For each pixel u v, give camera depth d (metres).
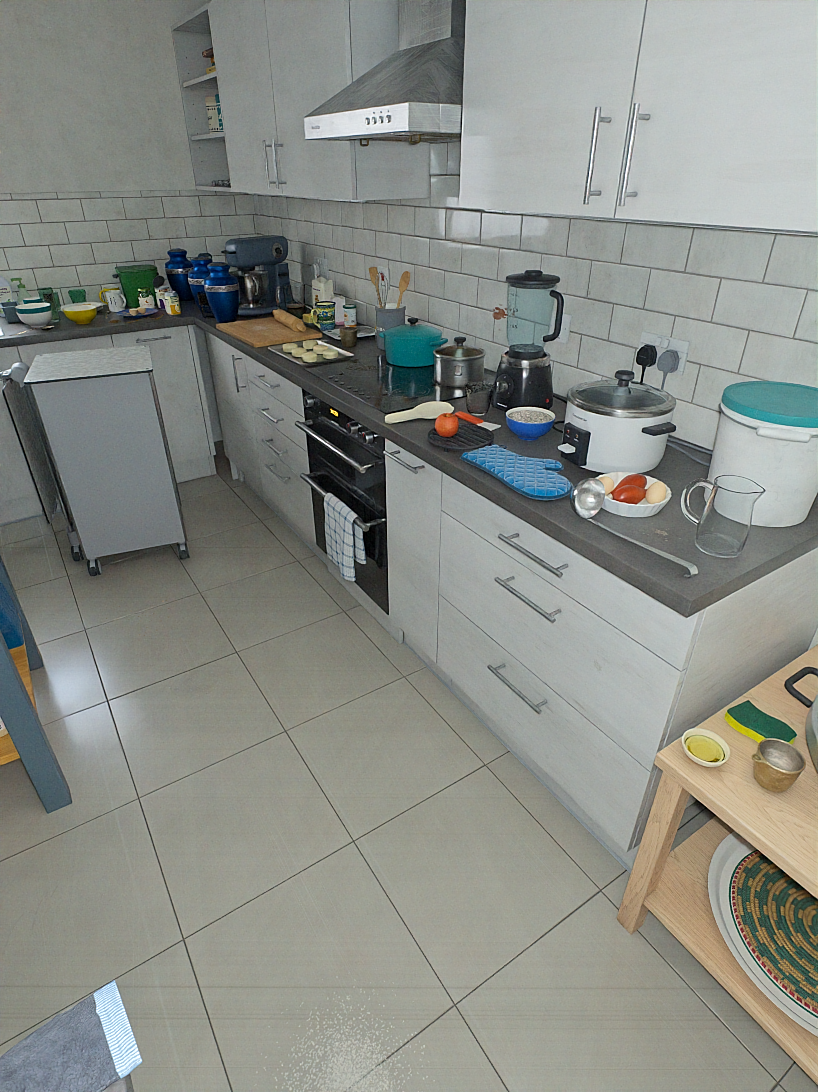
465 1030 1.292
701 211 1.142
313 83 2.116
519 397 1.803
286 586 2.672
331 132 1.814
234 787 1.803
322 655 2.291
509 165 1.494
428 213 2.299
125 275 3.224
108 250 3.309
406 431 1.740
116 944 1.438
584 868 1.590
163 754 1.906
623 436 1.396
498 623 1.647
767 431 1.162
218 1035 1.286
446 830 1.683
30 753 1.618
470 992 1.353
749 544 1.211
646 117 1.167
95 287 3.350
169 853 1.629
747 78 1.018
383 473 1.956
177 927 1.471
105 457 2.524
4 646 1.478
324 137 1.854
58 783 1.703
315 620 2.470
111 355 2.603
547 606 1.451
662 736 1.263
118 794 1.784
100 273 3.334
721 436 1.277
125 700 2.102
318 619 2.476
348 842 1.654
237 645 2.341
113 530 2.681
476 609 1.720
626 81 1.191
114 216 3.258
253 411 2.876
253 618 2.482
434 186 2.227
